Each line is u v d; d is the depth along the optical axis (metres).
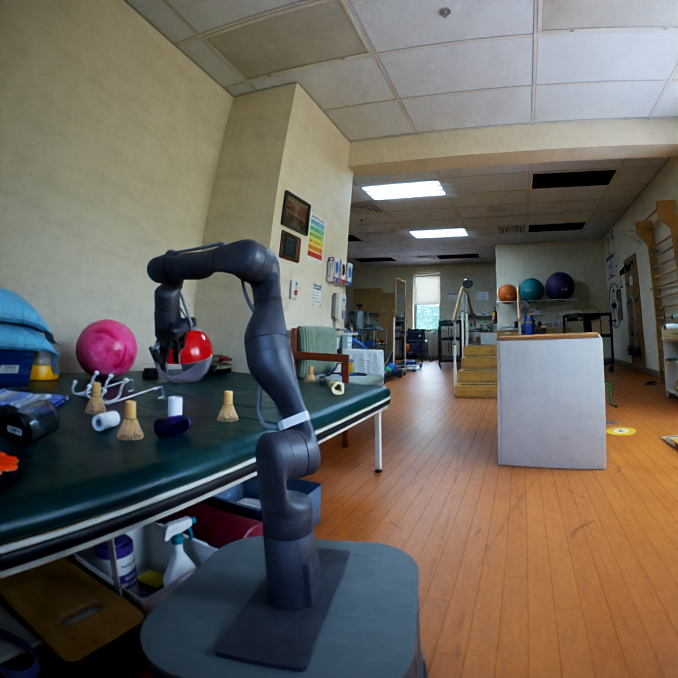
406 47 2.539
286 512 0.494
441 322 7.836
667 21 2.199
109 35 1.669
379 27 2.330
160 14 1.917
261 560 0.585
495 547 1.106
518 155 3.661
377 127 3.620
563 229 7.466
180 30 2.093
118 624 0.367
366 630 0.431
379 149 3.814
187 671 0.267
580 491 1.536
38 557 0.274
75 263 1.536
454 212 6.328
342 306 3.338
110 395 1.040
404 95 3.120
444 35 2.434
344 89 2.988
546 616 0.730
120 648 0.375
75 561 0.494
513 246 8.594
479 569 0.973
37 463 0.415
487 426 2.881
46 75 1.306
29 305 0.850
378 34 2.394
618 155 3.631
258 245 0.737
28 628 0.248
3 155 1.119
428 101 3.220
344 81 2.883
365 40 2.434
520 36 2.440
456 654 0.607
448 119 3.520
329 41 2.417
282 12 2.098
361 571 0.599
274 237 2.523
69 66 1.437
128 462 0.553
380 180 4.932
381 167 3.878
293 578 0.466
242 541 0.642
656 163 4.432
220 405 1.200
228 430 0.899
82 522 0.373
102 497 0.424
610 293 7.663
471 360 4.826
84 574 0.449
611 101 3.189
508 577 0.923
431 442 2.444
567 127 3.555
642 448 2.041
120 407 0.924
